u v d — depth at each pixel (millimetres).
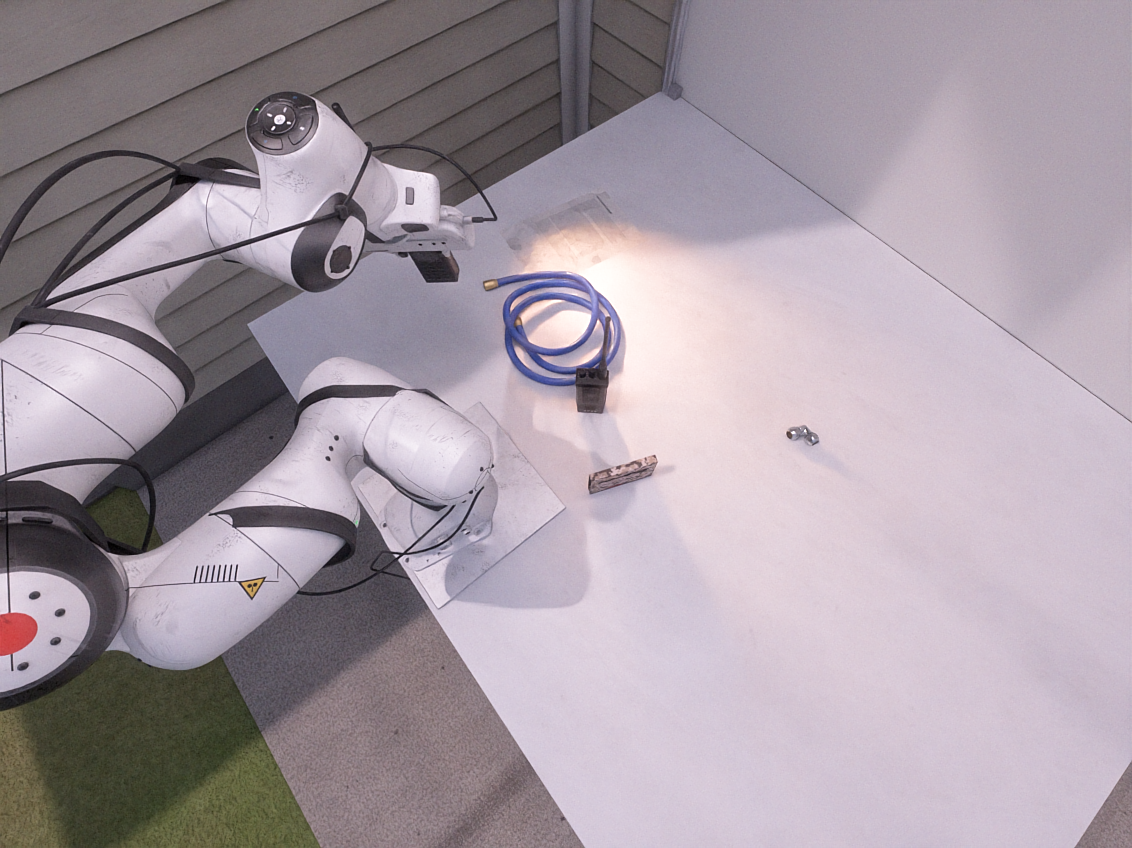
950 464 898
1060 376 969
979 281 997
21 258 1020
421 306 1050
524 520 855
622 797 702
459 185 1667
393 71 1255
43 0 801
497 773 1335
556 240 1120
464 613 803
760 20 1032
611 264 1091
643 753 724
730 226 1132
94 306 362
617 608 804
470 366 989
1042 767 711
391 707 1401
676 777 711
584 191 1181
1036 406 943
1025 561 828
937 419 934
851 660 770
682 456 909
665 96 1320
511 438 926
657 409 948
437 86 1365
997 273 961
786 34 1007
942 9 791
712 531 853
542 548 844
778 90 1093
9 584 266
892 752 721
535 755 724
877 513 863
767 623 793
